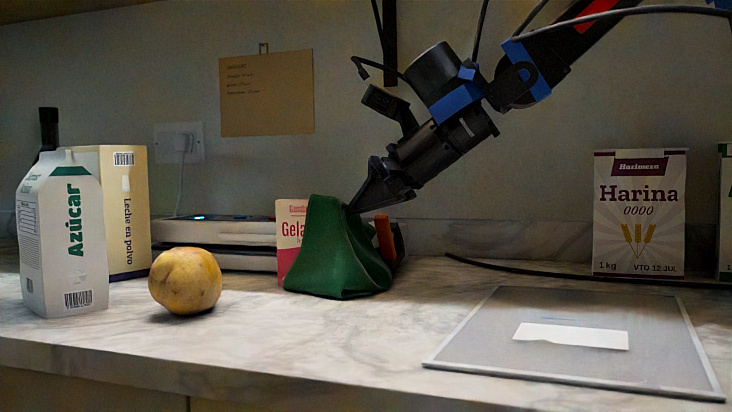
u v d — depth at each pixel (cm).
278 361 47.8
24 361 55.7
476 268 86.5
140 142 122.5
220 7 112.8
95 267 65.3
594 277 75.5
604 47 88.0
